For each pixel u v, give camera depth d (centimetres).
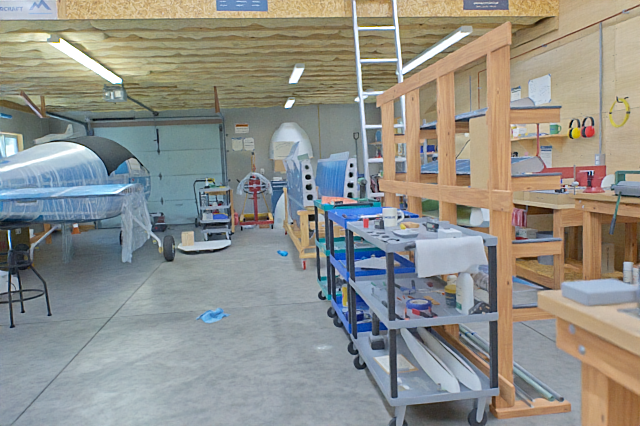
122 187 354.8
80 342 376.9
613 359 104.3
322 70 778.0
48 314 451.3
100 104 1024.7
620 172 340.4
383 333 312.1
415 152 357.1
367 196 462.9
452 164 296.8
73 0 459.6
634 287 113.9
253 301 472.7
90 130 1133.1
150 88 864.7
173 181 1164.3
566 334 119.9
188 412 260.8
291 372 306.1
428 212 388.6
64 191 342.9
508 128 232.3
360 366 304.8
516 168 265.0
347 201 465.9
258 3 479.9
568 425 232.6
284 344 354.9
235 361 327.3
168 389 289.3
